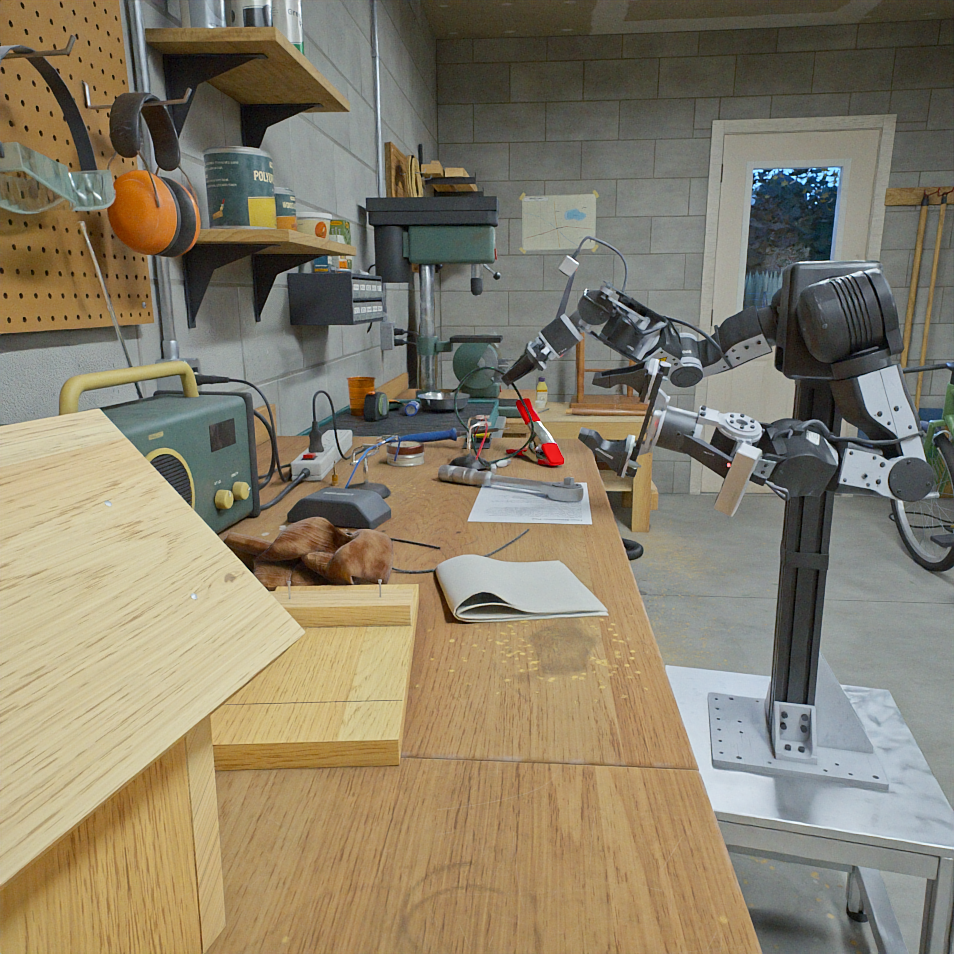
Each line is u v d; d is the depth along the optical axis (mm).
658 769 512
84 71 992
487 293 4658
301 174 1958
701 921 391
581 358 4146
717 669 2582
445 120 4464
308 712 546
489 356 2970
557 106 4407
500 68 4386
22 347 916
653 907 399
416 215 2534
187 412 918
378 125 2790
